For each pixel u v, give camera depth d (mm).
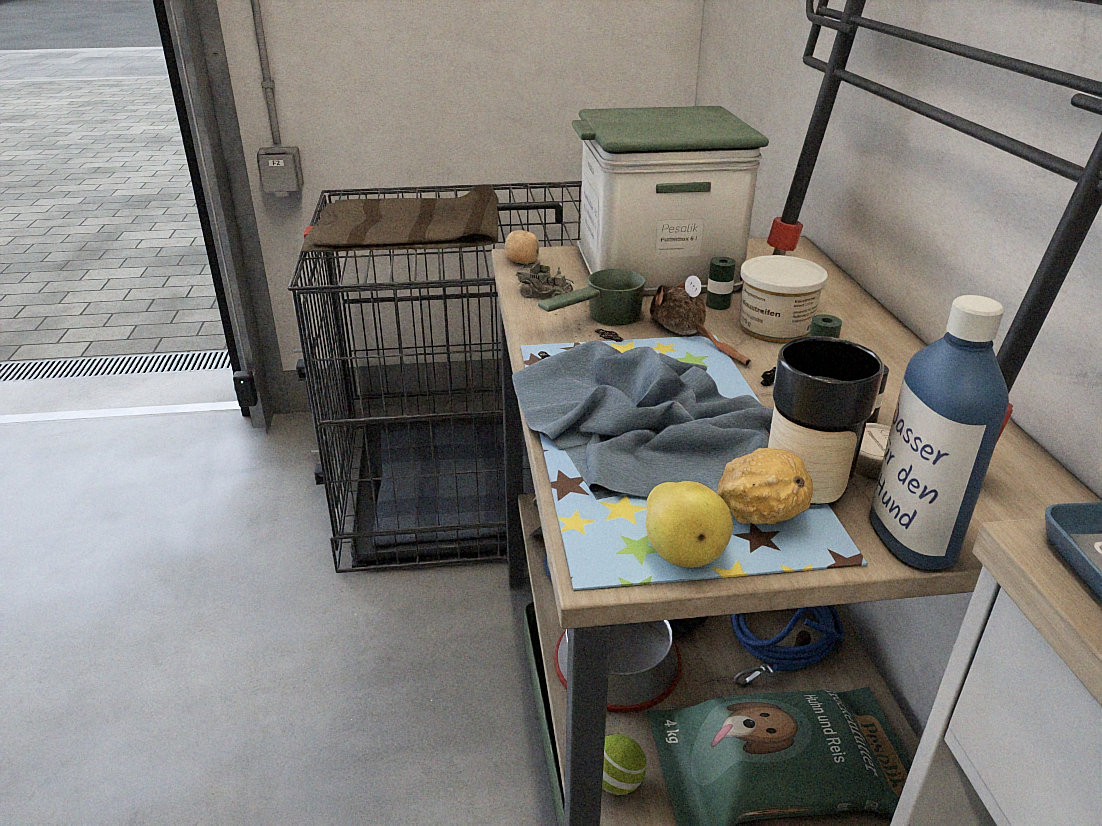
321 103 1781
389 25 1719
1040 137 804
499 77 1797
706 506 635
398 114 1811
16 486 1882
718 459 795
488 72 1789
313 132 1809
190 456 1984
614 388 823
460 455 1943
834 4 1198
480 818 1202
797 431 701
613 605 640
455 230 1474
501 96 1817
